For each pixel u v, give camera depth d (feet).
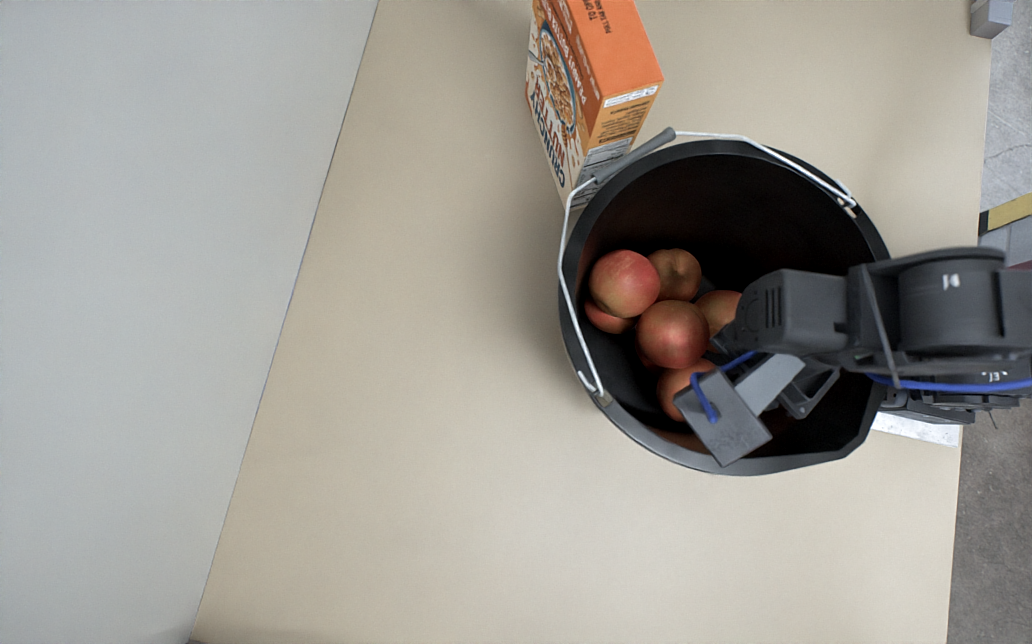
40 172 1.219
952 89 2.863
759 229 2.167
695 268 2.406
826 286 1.340
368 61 2.883
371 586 2.441
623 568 2.456
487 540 2.476
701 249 2.479
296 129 2.348
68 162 1.284
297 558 2.461
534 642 2.403
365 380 2.597
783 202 1.986
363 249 2.708
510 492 2.511
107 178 1.407
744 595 2.438
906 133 2.820
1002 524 4.999
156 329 1.727
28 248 1.231
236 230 2.057
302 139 2.423
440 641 2.403
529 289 2.675
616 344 2.576
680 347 2.032
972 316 1.133
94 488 1.609
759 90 2.860
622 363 2.561
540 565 2.458
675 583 2.446
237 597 2.433
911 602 2.434
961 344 1.126
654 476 2.525
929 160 2.795
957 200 2.758
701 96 2.853
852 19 2.932
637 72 1.774
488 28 2.918
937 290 1.175
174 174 1.652
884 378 1.425
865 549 2.472
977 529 4.991
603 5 1.815
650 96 1.848
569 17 1.847
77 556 1.602
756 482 2.521
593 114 1.901
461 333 2.637
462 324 2.644
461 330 2.639
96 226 1.406
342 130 2.816
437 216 2.738
